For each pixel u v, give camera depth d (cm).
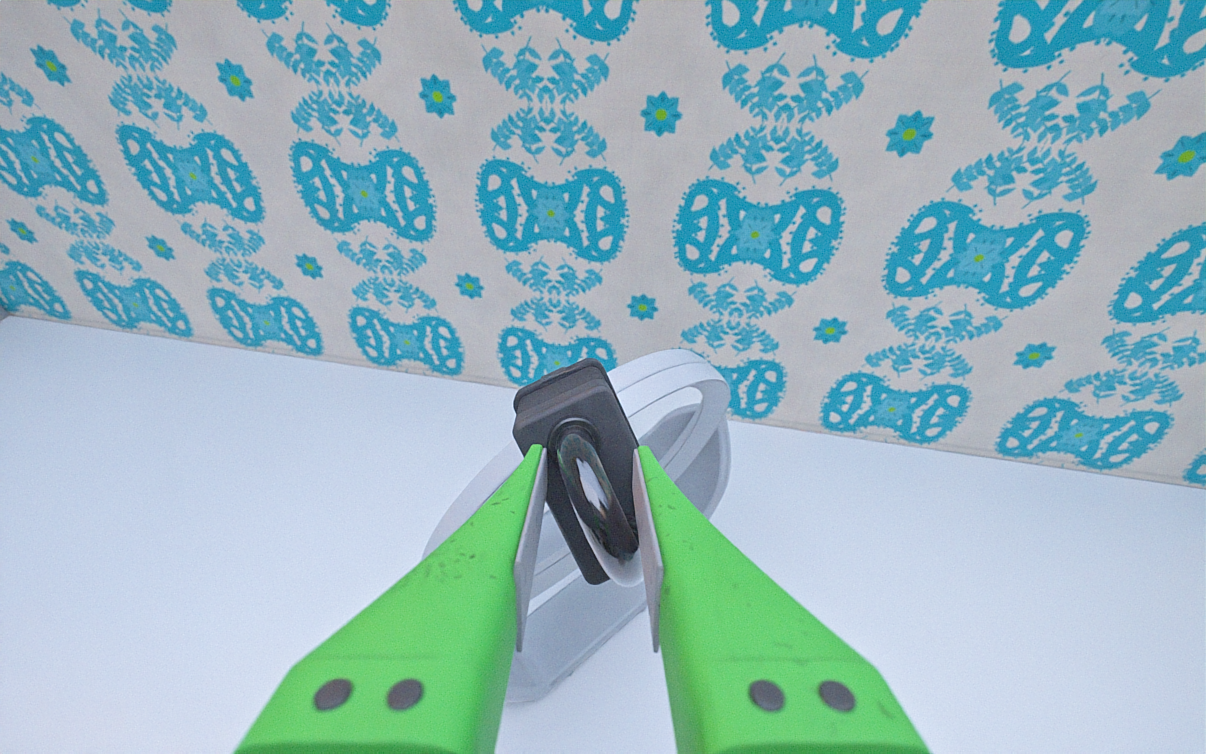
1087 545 50.1
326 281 58.2
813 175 41.7
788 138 40.2
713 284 49.8
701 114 40.2
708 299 51.0
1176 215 39.0
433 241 52.2
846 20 34.9
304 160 48.9
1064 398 51.2
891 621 44.3
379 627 7.7
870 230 43.8
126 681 39.6
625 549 12.5
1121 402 50.4
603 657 41.6
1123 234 40.5
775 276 48.1
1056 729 38.7
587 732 37.9
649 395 24.2
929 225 42.6
